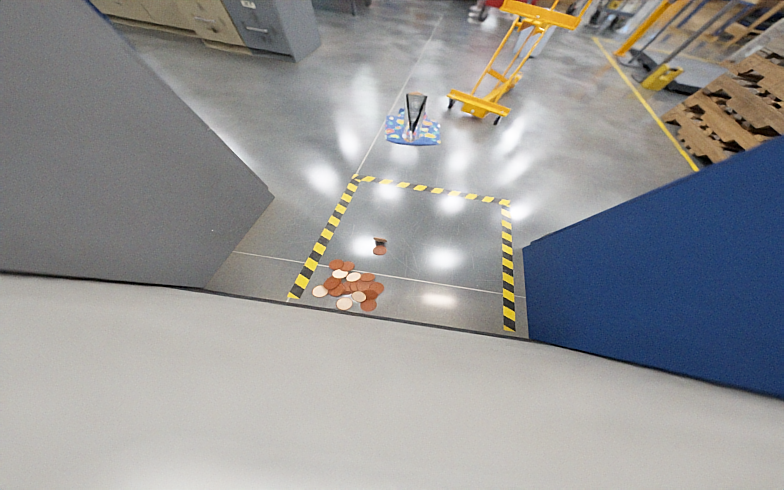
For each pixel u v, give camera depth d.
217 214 0.641
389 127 1.220
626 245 0.478
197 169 0.547
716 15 1.668
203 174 0.566
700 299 0.342
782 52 1.190
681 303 0.362
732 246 0.324
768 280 0.285
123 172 0.413
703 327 0.330
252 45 1.434
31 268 0.340
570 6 3.324
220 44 1.473
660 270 0.404
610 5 3.009
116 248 0.435
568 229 0.662
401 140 1.156
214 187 0.607
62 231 0.360
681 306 0.361
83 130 0.352
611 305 0.473
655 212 0.440
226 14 1.288
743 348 0.289
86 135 0.356
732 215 0.333
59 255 0.365
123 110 0.390
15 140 0.297
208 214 0.612
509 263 0.839
